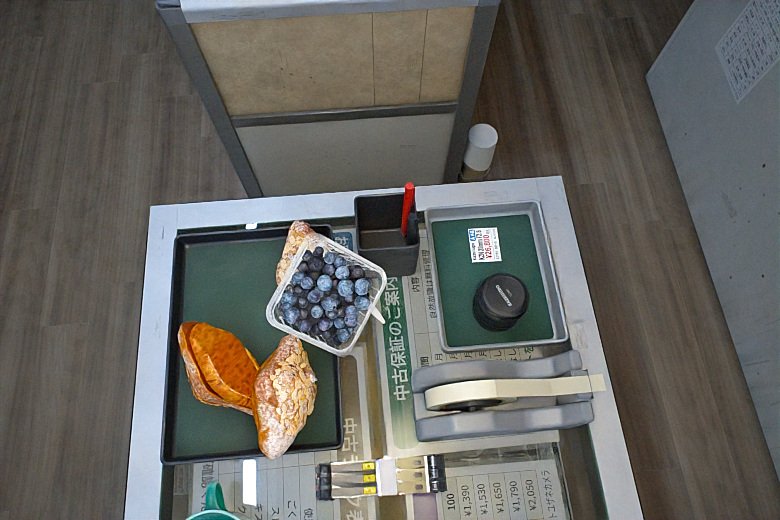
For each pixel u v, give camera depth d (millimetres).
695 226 1790
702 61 1687
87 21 2093
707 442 1540
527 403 655
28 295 1679
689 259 1750
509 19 2122
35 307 1665
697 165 1753
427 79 1163
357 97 1196
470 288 720
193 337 618
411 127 1317
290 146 1344
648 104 1977
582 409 589
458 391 561
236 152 1327
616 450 655
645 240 1774
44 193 1812
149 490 632
